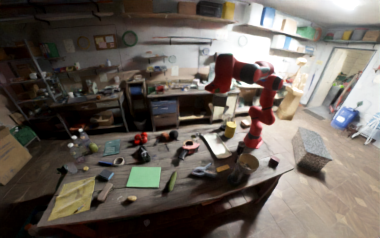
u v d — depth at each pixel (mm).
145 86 2567
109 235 902
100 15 1641
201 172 890
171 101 2270
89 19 1704
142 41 2129
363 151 2035
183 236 1081
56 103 1842
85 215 603
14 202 1134
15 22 1355
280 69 3157
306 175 1646
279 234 1058
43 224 530
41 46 1559
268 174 892
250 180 856
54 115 2054
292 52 2999
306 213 1202
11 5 1202
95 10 1662
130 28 1955
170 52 2372
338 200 1284
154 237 1060
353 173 1610
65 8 1526
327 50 2959
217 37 2404
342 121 2617
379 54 1997
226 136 1281
